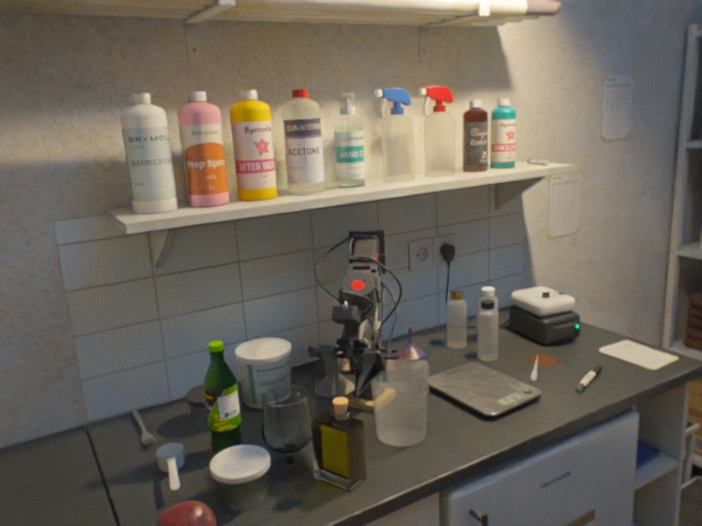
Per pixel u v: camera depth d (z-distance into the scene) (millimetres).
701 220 2438
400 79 1594
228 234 1421
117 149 1271
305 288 1554
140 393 1384
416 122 1645
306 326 1577
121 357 1347
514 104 1815
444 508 1132
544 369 1479
